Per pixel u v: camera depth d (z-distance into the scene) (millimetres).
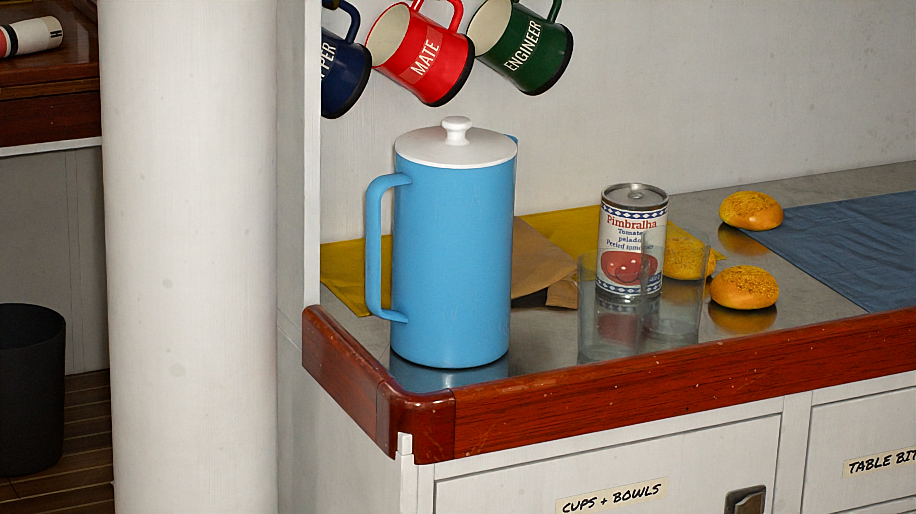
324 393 2126
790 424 2160
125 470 2097
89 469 3776
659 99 2534
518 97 2445
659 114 2542
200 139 1937
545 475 2042
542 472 2039
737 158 2618
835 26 2612
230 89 1932
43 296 4062
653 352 2060
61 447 3803
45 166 3969
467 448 1982
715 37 2538
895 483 2258
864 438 2214
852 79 2654
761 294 2244
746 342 2094
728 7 2531
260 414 2085
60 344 3709
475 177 2016
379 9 2325
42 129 3307
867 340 2159
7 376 3649
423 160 2016
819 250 2427
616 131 2523
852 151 2695
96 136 3352
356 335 2162
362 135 2371
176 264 1982
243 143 1961
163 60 1907
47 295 4065
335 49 2234
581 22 2446
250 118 1958
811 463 2193
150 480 2077
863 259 2405
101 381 4122
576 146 2505
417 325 2080
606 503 2088
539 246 2335
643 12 2479
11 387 3660
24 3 3718
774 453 2165
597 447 2058
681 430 2098
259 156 1983
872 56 2655
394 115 2381
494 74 2419
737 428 2130
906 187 2645
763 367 2110
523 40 2321
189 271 1985
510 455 2014
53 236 4027
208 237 1976
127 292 2015
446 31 2302
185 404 2036
